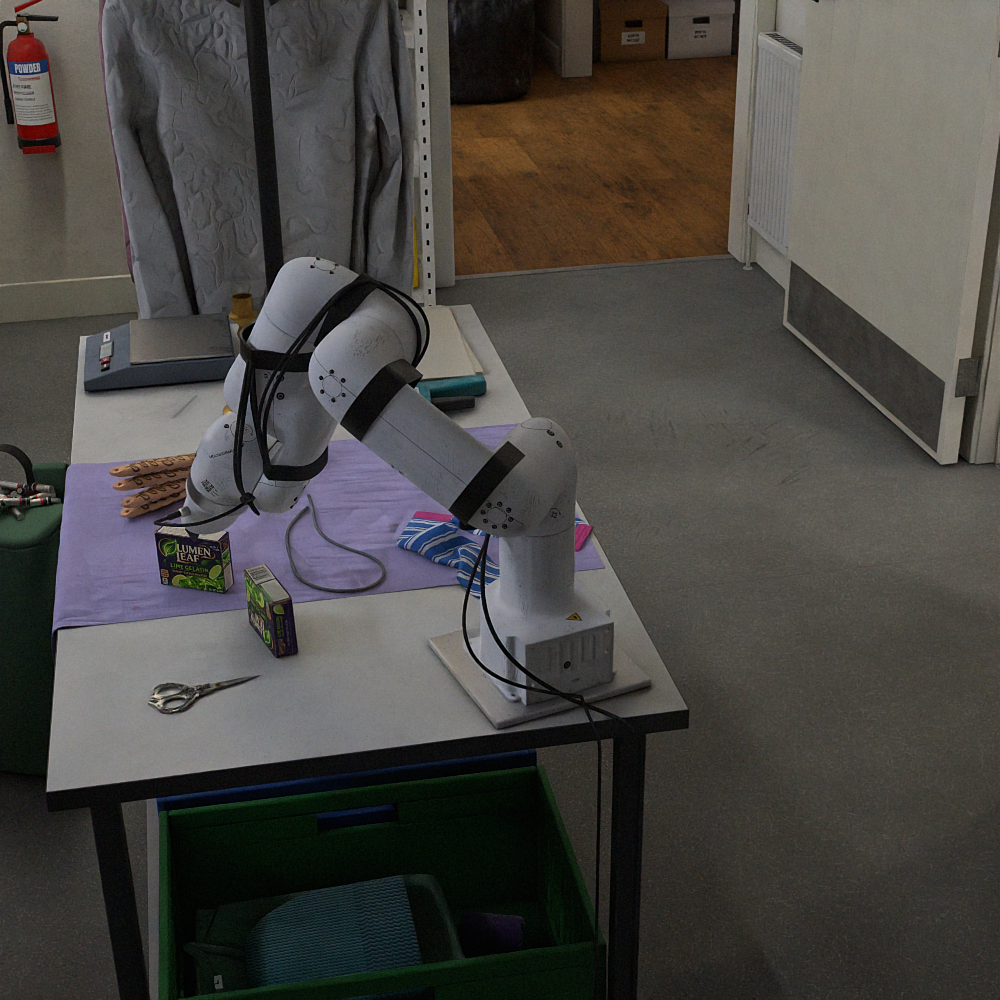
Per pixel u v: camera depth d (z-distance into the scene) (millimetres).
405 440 1549
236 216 2726
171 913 2111
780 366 4599
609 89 7600
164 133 2630
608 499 3883
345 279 1639
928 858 2708
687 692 3153
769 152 4947
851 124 4254
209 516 1823
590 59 7821
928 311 3970
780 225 4919
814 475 3983
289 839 2190
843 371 4487
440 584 1943
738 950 2521
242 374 1697
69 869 2711
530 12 7280
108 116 2677
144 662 1802
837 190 4385
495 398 2437
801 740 3008
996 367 3911
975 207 3706
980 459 4022
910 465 4026
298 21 2601
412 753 1662
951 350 3882
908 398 4126
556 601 1710
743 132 5232
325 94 2684
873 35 4074
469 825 2234
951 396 3921
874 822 2794
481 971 1893
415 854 2240
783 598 3463
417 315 1658
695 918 2586
